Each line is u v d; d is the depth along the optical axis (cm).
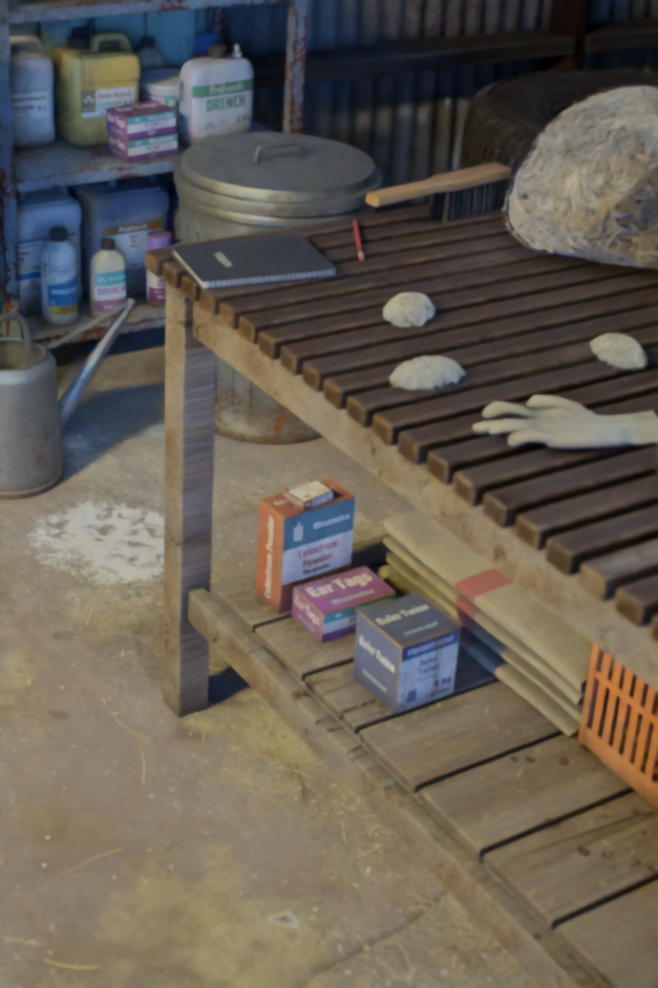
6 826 251.3
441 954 232.5
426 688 237.6
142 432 371.9
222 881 243.2
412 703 237.2
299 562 255.4
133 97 389.5
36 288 396.0
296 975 227.4
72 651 293.7
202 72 384.0
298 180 345.6
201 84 385.2
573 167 236.9
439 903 241.7
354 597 253.4
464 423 195.4
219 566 322.3
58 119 391.7
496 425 191.6
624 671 230.5
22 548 324.1
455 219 261.1
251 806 258.7
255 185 341.0
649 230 237.2
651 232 237.5
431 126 499.6
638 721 237.2
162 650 295.5
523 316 226.5
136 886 241.2
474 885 209.0
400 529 261.7
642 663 169.8
